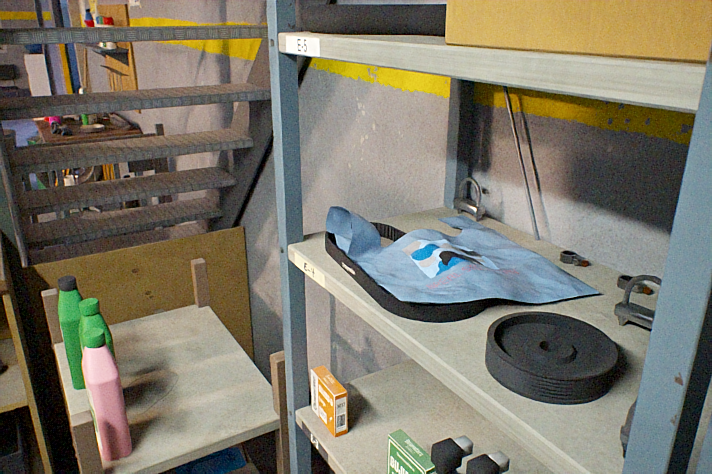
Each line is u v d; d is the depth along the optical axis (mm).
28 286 2196
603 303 846
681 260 417
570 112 1004
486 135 1190
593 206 1000
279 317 2438
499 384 664
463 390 678
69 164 1898
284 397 1243
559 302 849
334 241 1070
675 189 870
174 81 3158
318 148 1843
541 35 512
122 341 1542
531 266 939
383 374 1301
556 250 1031
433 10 783
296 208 1040
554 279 891
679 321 428
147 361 1455
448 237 1050
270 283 2454
